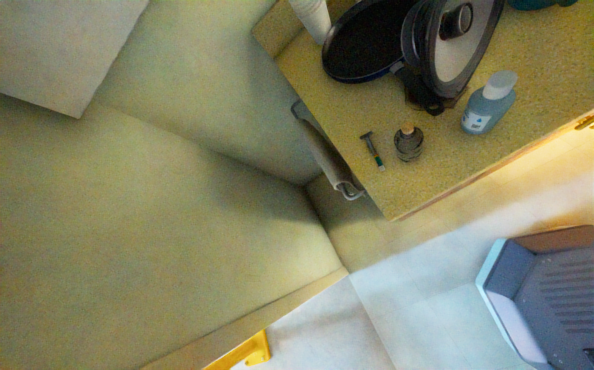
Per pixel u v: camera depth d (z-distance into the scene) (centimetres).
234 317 47.4
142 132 59.3
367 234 117.4
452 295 91.1
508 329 67.4
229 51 56.2
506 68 29.4
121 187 44.8
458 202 98.4
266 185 103.8
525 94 27.5
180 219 51.8
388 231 111.9
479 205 93.9
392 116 36.8
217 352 39.2
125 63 49.0
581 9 26.7
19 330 24.6
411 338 95.0
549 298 60.8
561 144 84.8
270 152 101.2
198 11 46.7
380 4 43.8
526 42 28.9
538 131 25.9
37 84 35.0
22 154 34.8
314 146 56.2
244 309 50.7
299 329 124.8
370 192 35.5
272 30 54.6
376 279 109.0
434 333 91.1
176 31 48.0
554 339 58.5
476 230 92.3
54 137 40.3
